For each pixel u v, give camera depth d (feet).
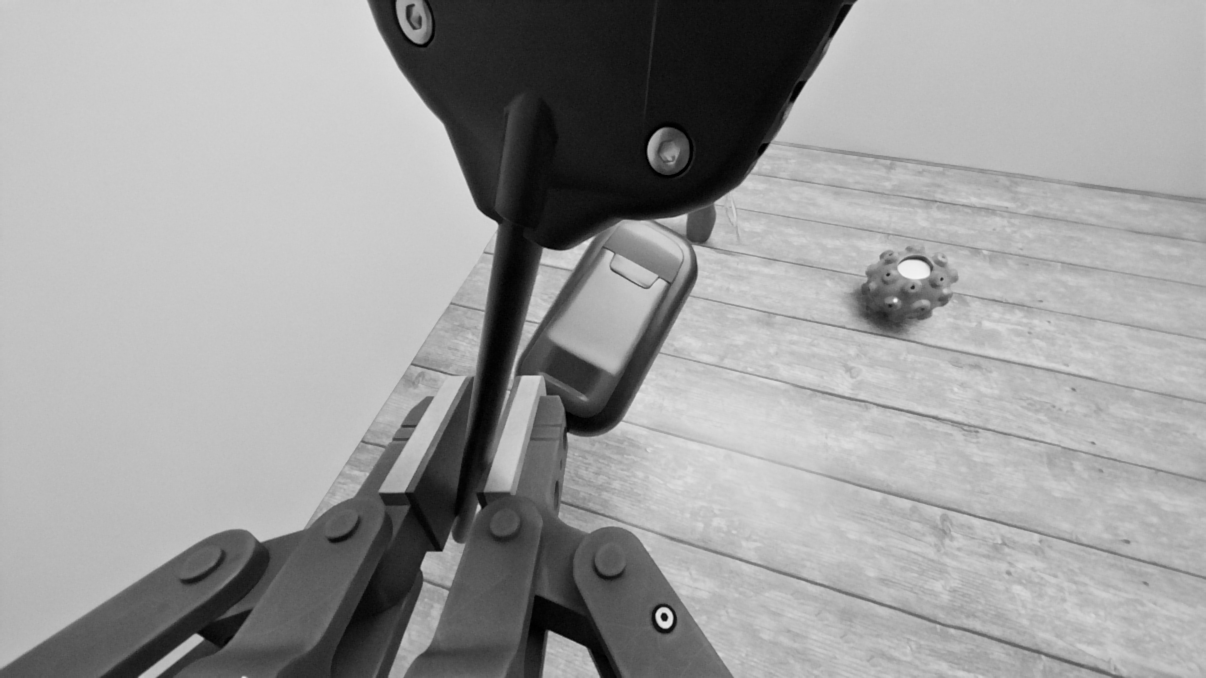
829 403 1.170
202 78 0.626
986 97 1.534
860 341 1.285
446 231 1.297
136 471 0.657
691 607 0.907
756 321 1.336
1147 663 0.838
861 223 1.585
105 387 0.598
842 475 1.058
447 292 1.377
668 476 1.066
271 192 0.760
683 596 0.919
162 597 0.180
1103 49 1.336
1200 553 0.944
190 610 0.175
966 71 1.485
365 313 1.048
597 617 0.174
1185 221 1.554
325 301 0.925
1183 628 0.868
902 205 1.638
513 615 0.174
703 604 0.909
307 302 0.882
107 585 0.654
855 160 1.812
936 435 1.112
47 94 0.489
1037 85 1.462
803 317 1.341
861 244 1.522
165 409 0.676
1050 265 1.445
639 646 0.165
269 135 0.735
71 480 0.585
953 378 1.206
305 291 0.872
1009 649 0.855
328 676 0.171
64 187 0.518
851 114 1.716
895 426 1.128
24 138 0.480
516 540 0.203
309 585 0.184
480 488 0.233
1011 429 1.117
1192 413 1.132
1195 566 0.930
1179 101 1.391
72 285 0.544
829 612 0.896
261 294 0.784
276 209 0.776
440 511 0.267
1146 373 1.203
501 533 0.202
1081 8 1.272
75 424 0.576
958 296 1.376
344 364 1.019
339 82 0.840
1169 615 0.881
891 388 1.193
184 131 0.619
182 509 0.735
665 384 1.215
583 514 1.019
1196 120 1.421
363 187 0.955
